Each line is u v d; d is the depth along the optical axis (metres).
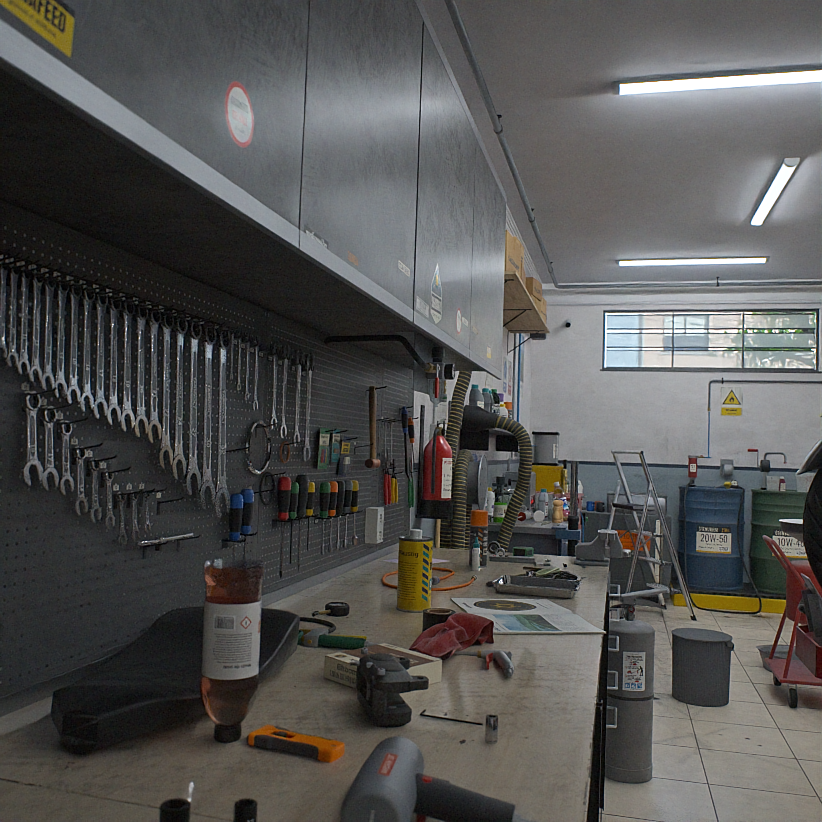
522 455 4.207
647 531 7.114
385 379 3.045
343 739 1.137
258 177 1.105
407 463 3.227
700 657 4.187
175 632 1.436
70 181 1.058
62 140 0.912
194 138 0.938
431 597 2.262
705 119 4.013
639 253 6.732
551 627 1.909
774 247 6.375
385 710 1.185
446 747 1.120
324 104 1.340
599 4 3.018
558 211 5.647
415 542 2.048
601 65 3.497
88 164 0.990
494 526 4.361
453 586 2.406
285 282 1.679
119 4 0.791
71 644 1.351
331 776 1.007
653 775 3.249
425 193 2.032
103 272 1.376
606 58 3.432
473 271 2.705
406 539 2.056
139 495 1.496
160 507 1.566
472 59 3.310
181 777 0.986
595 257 6.926
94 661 1.381
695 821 2.841
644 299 7.899
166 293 1.570
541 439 7.066
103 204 1.159
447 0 2.873
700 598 6.953
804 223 5.699
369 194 1.587
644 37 3.245
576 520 4.213
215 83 0.982
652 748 3.553
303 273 1.585
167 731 1.142
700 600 6.952
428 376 2.427
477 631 1.697
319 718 1.222
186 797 0.930
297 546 2.243
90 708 1.041
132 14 0.813
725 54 3.354
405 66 1.823
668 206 5.439
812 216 5.528
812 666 2.221
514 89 3.764
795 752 3.546
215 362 1.767
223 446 1.749
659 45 3.304
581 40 3.290
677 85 3.585
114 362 1.380
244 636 1.097
